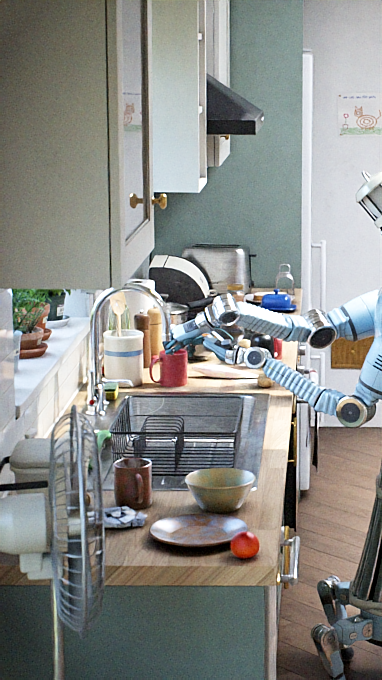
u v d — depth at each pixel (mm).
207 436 3809
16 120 2767
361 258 7428
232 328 5272
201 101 4799
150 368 4390
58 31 2740
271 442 3836
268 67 5988
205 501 3248
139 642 2966
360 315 4502
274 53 5978
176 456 3524
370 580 4424
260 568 2946
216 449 3778
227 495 3234
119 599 2948
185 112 4526
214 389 4394
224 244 6010
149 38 3252
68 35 2742
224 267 5895
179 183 4566
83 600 2499
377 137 7318
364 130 7306
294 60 5986
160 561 2962
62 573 2660
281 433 3924
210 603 2956
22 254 2814
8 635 2954
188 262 5832
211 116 4843
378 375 4145
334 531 5979
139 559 2971
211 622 2964
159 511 3270
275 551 3030
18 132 2771
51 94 2760
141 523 3168
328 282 7445
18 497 2624
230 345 4299
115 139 2782
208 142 5442
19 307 3753
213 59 5387
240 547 2967
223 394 4325
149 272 5544
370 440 7328
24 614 2947
